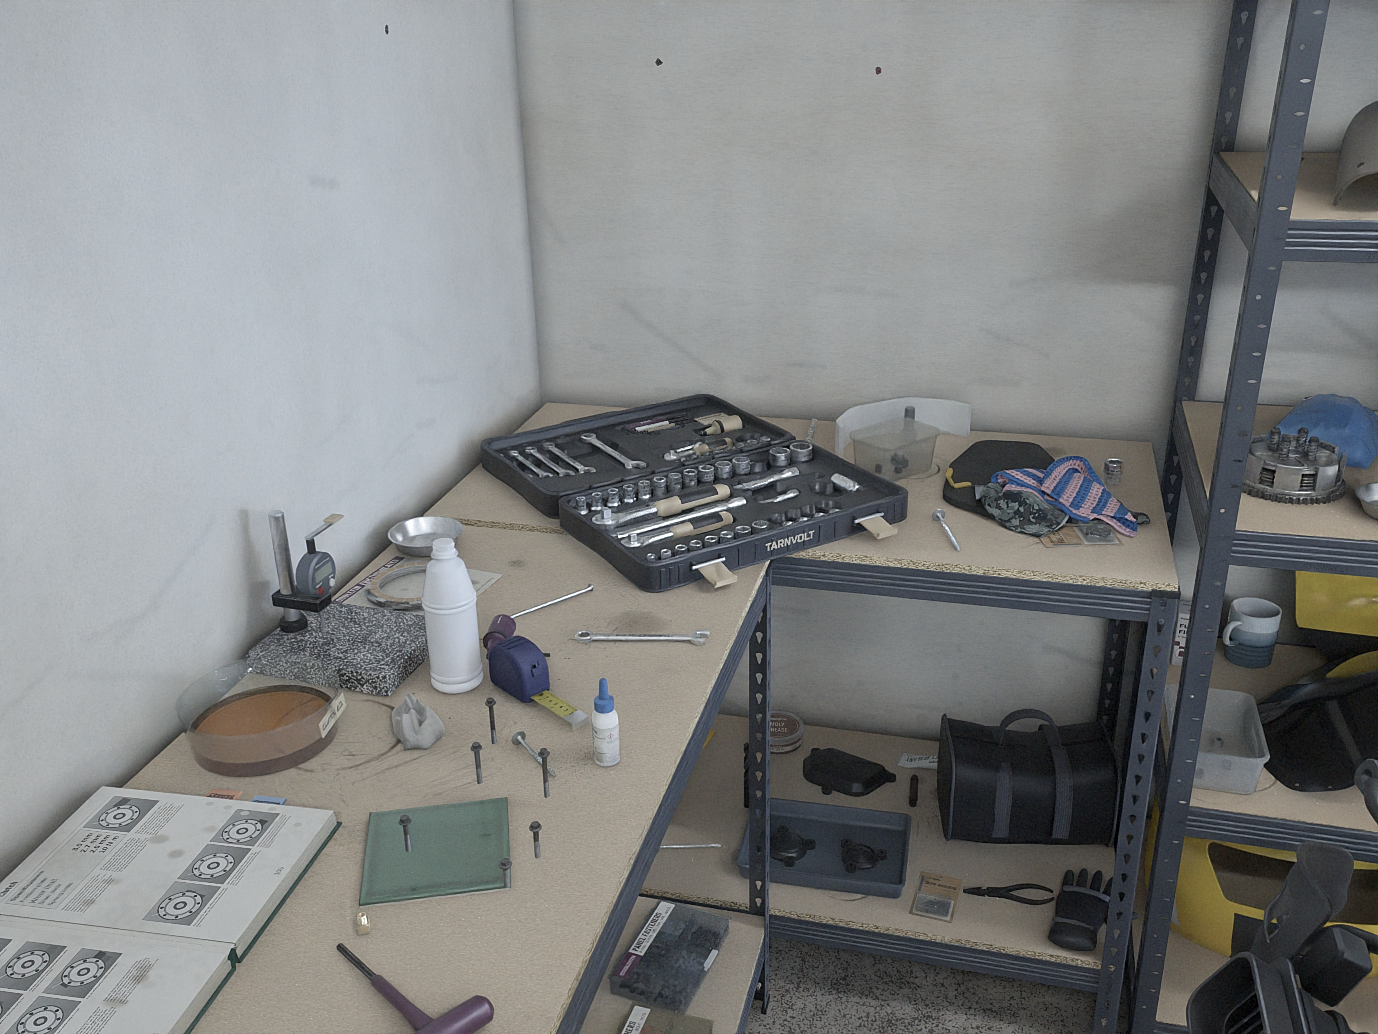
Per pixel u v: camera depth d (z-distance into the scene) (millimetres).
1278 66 2124
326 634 1713
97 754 1454
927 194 2340
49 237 1317
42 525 1341
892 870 2380
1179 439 2241
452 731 1552
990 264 2361
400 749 1520
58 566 1368
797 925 2301
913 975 2406
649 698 1611
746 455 2253
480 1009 1116
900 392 2500
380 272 1986
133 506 1475
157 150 1465
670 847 2442
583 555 1995
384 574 1916
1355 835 1970
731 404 2497
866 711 2808
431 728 1522
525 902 1272
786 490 2149
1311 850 936
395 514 2103
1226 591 2497
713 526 2011
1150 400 2387
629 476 2154
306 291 1787
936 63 2249
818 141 2350
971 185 2314
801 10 2269
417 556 1992
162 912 1241
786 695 2843
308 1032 1128
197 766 1498
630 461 2281
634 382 2633
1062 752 2404
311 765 1494
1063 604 1927
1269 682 2359
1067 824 2377
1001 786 2364
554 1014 1139
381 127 1954
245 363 1662
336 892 1292
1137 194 2252
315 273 1806
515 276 2512
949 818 2393
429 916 1257
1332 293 2239
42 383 1324
